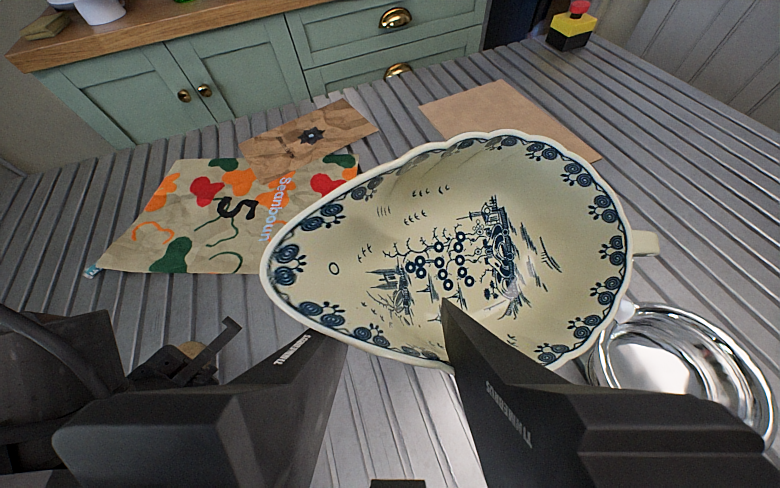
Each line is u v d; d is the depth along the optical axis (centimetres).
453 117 56.9
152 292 41.5
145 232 47.4
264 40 73.7
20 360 11.2
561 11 249.2
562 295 15.5
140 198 53.5
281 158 54.8
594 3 156.4
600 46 67.9
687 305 34.2
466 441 28.9
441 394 31.4
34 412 11.3
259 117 63.5
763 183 42.7
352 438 29.9
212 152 58.1
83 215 51.4
